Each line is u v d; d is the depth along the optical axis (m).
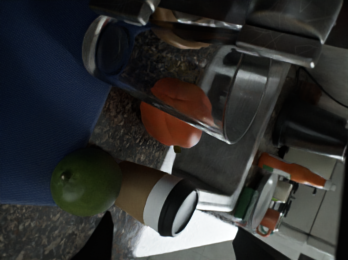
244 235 0.179
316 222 2.078
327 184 1.040
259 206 1.262
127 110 0.426
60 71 0.317
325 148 1.115
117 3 0.205
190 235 0.784
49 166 0.342
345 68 1.149
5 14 0.256
